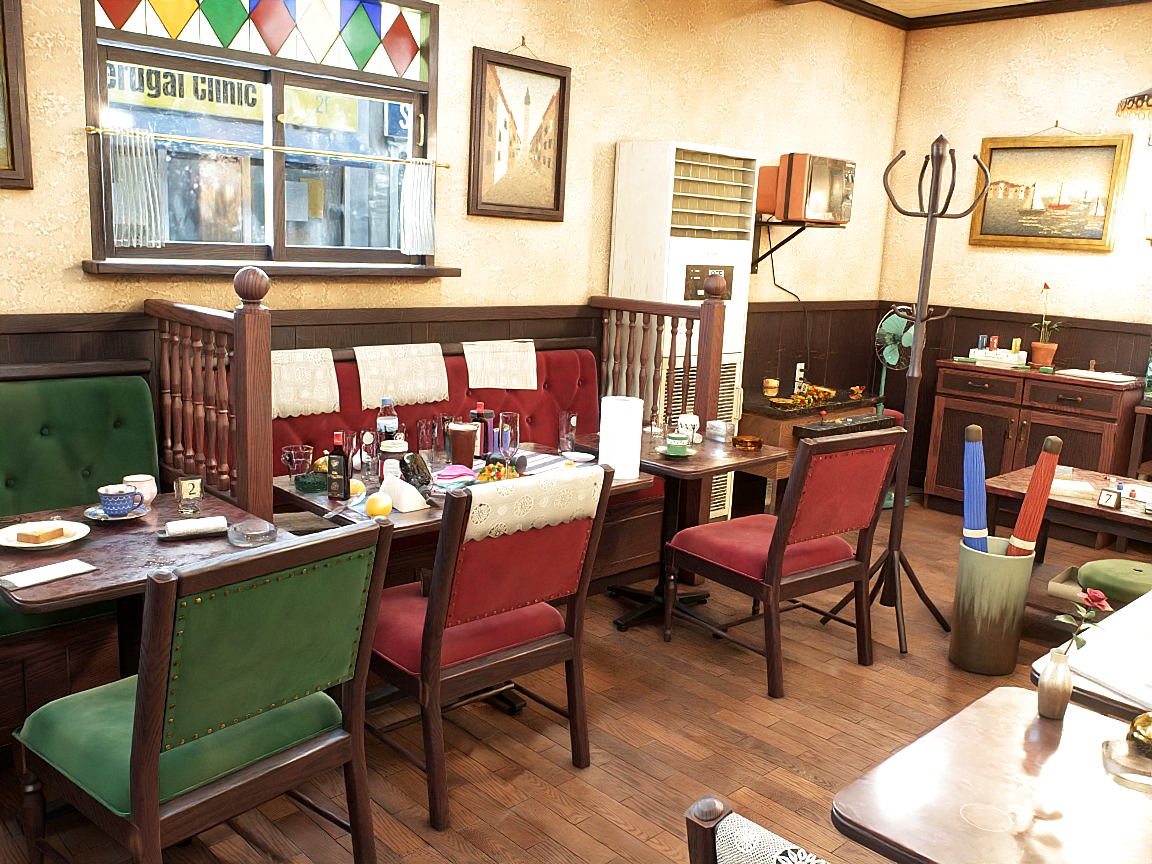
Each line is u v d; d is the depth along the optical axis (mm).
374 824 2296
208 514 2429
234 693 1741
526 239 3982
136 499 2447
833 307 5568
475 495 2133
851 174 4713
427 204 3564
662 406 4225
